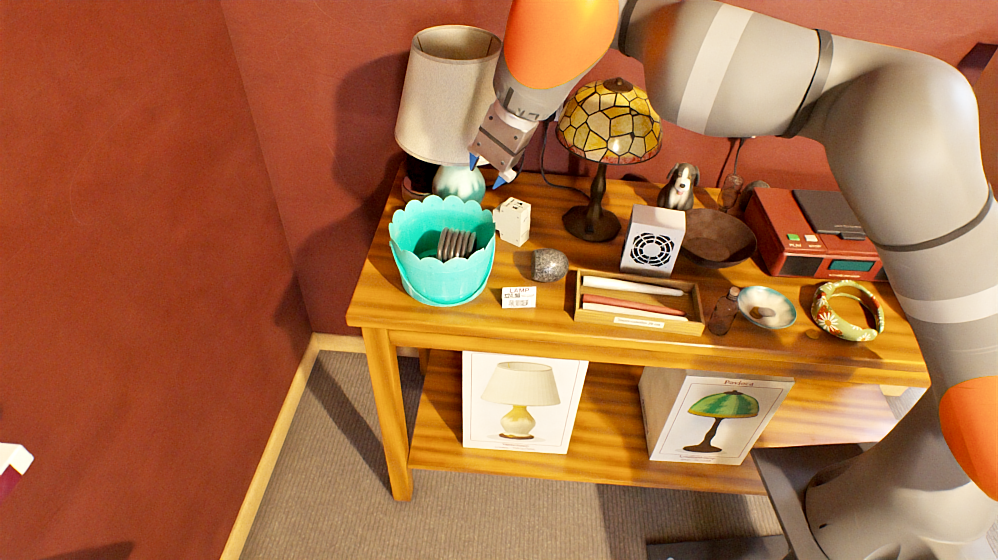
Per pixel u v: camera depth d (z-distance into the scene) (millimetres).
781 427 1599
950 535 805
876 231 590
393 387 1204
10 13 709
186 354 1156
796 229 1158
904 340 1074
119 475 981
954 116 522
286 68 1268
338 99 1312
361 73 1267
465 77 935
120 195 929
